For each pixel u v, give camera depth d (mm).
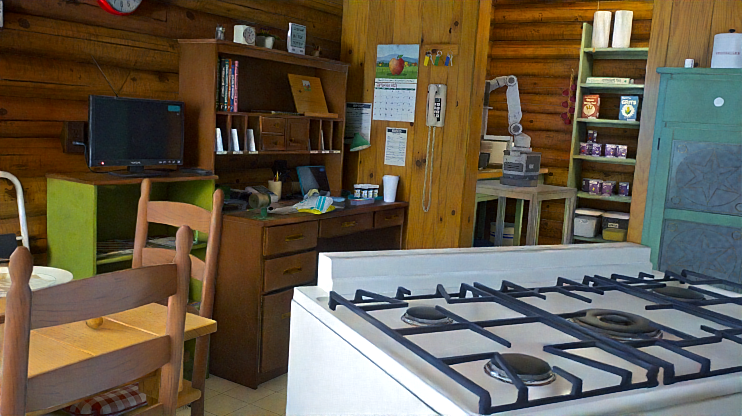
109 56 2792
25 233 2516
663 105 2777
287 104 3734
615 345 952
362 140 3888
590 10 5477
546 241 5829
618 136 5450
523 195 3950
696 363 981
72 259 2561
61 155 2661
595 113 5268
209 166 3028
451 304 1219
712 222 2697
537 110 5791
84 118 2723
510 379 802
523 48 5798
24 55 2518
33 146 2566
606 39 5200
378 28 3945
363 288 1228
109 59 2799
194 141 3067
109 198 2852
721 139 2656
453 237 3772
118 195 2888
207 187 2968
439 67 3753
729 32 2979
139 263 2022
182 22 3076
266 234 2902
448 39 3711
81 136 2700
